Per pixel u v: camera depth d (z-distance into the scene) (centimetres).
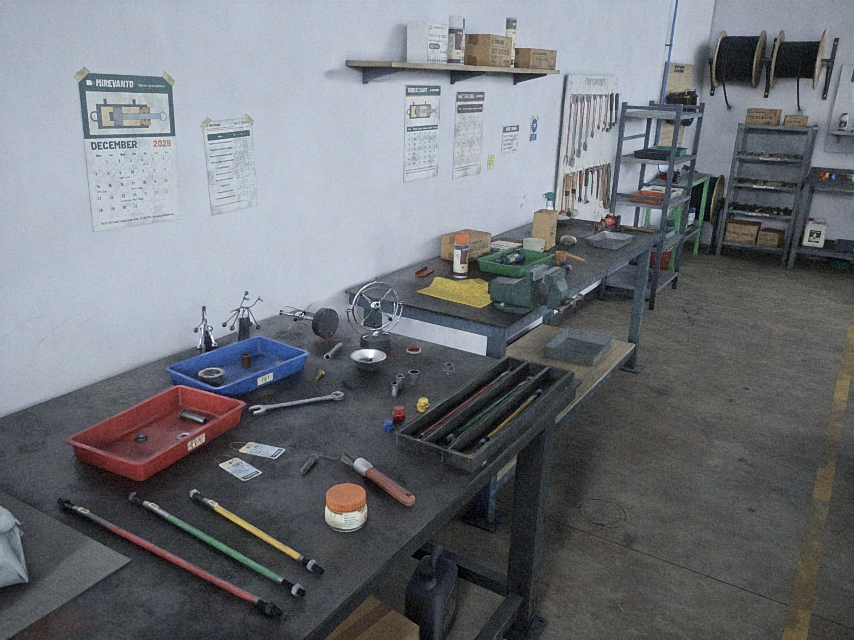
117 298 211.8
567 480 331.7
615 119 540.2
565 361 421.9
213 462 165.0
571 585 263.3
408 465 166.2
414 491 156.0
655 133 665.8
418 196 340.6
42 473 158.6
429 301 286.6
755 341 518.7
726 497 322.5
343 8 269.9
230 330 253.4
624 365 462.5
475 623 243.6
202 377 199.1
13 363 189.1
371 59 290.0
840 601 260.2
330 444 174.5
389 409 193.6
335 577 128.8
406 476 161.7
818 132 736.9
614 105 542.4
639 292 444.1
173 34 210.1
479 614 247.7
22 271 186.2
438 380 212.9
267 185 254.5
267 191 255.1
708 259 754.6
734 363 476.8
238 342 222.3
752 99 760.6
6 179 178.2
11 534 124.1
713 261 746.8
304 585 126.6
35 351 193.6
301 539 138.9
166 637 114.3
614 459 351.4
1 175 177.1
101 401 193.1
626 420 392.1
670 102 654.6
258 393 200.7
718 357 486.3
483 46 330.7
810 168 749.1
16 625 115.4
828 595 263.0
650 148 588.0
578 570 271.4
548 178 471.0
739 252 790.0
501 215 421.9
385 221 321.4
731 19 751.4
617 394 424.1
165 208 219.4
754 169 774.5
